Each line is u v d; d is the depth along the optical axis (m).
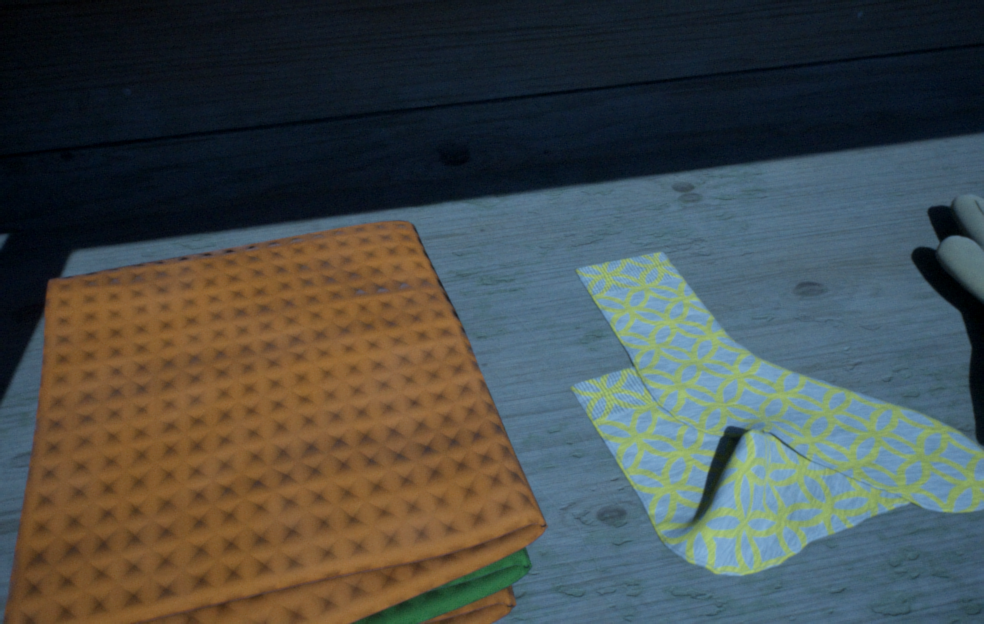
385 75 0.681
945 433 0.499
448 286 0.610
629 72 0.722
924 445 0.492
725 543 0.438
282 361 0.482
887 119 0.808
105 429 0.447
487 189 0.699
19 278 0.624
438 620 0.410
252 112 0.678
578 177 0.709
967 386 0.531
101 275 0.539
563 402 0.527
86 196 0.697
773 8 0.710
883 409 0.513
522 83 0.709
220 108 0.671
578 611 0.425
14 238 0.660
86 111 0.652
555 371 0.547
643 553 0.449
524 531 0.399
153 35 0.626
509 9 0.666
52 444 0.440
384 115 0.704
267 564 0.387
